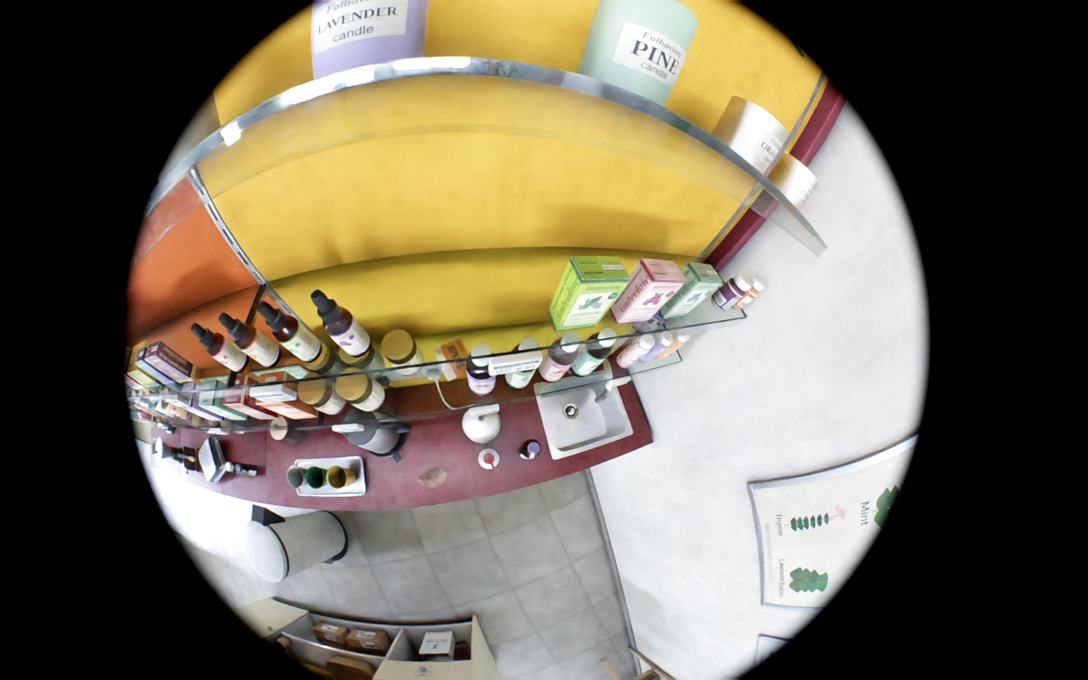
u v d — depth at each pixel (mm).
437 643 613
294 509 989
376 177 217
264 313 146
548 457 788
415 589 952
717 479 573
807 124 134
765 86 113
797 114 128
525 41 120
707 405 636
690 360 698
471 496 678
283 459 563
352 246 288
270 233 205
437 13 73
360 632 544
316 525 839
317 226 237
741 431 508
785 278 360
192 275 153
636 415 924
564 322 289
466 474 712
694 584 543
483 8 78
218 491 353
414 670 324
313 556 655
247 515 771
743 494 466
